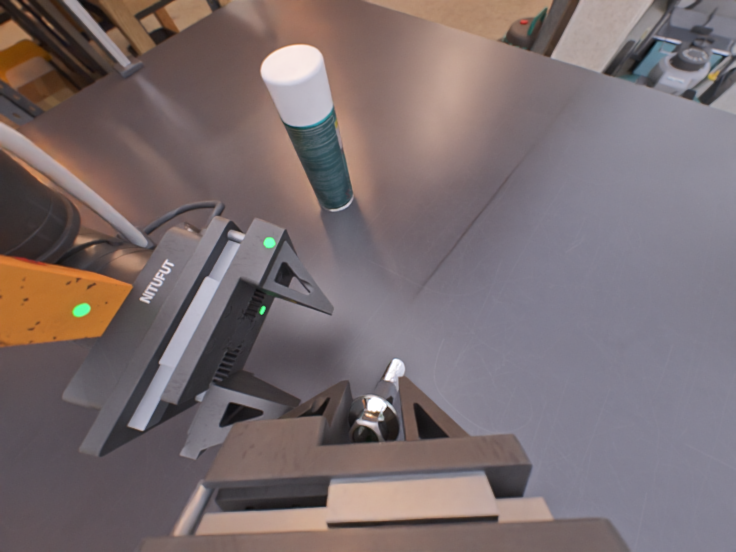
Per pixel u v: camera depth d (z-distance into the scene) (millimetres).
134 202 425
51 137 524
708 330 265
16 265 67
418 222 353
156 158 463
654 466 227
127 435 94
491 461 57
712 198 323
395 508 53
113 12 931
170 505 252
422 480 57
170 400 90
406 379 114
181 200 415
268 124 469
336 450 64
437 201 364
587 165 362
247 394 117
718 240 301
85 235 115
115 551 242
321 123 242
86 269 102
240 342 136
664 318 274
